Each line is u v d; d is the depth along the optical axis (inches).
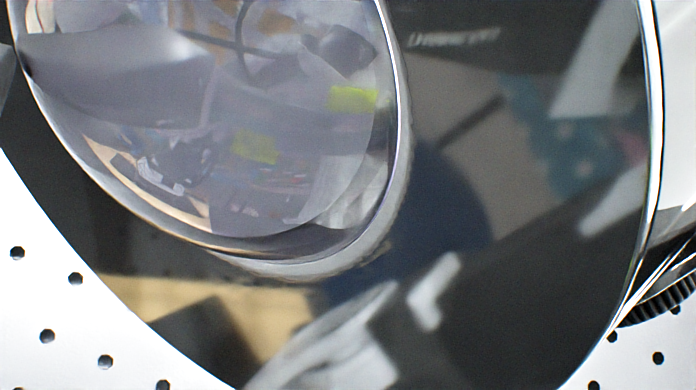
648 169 3.23
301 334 4.82
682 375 19.63
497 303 3.92
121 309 17.33
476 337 4.08
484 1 3.31
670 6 3.12
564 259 3.61
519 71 3.35
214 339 5.33
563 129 3.35
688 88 3.29
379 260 4.23
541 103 3.36
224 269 4.97
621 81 3.14
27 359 16.84
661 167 3.29
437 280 4.07
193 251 5.07
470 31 3.40
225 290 5.05
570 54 3.21
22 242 17.13
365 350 4.58
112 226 5.44
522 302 3.84
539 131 3.42
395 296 4.27
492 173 3.63
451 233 3.90
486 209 3.73
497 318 3.96
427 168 3.82
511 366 4.04
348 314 4.53
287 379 5.08
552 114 3.35
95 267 5.77
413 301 4.22
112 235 5.48
